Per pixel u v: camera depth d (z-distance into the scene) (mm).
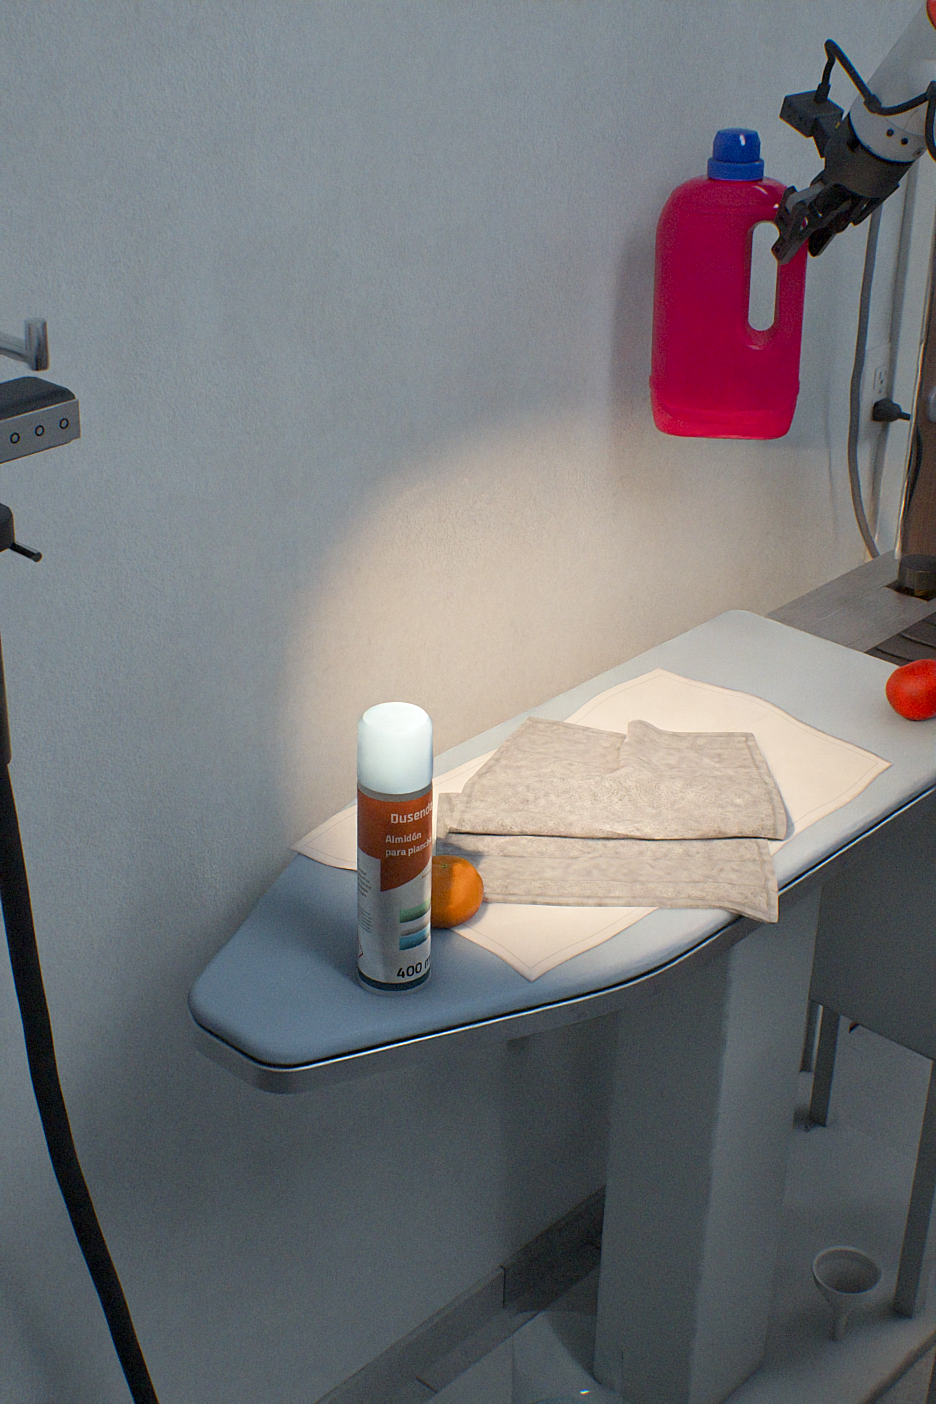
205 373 1689
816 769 1966
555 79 1893
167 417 1674
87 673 1700
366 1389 2375
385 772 1529
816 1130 2840
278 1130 2103
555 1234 2592
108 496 1654
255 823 1920
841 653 2199
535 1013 1643
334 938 1692
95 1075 1868
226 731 1850
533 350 1999
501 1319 2544
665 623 2338
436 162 1811
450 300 1885
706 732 2020
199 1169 2027
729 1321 2319
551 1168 2553
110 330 1599
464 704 2103
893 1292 2556
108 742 1744
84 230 1549
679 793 1879
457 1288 2478
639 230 2063
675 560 2311
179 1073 1956
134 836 1805
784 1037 2178
